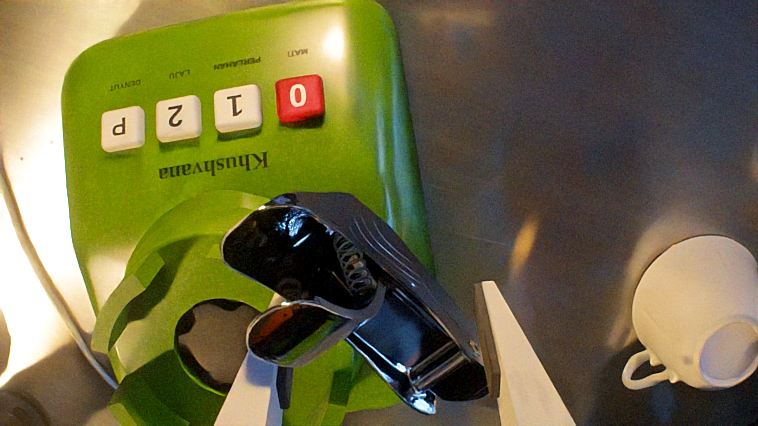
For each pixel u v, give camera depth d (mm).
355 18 367
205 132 365
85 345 488
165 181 363
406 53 414
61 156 446
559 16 402
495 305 173
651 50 404
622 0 396
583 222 441
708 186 428
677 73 408
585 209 438
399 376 190
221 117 358
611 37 404
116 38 393
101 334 319
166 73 375
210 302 342
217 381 355
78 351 493
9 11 416
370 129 356
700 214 435
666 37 401
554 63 411
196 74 372
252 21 374
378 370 182
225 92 360
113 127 365
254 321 130
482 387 201
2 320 490
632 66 408
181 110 361
